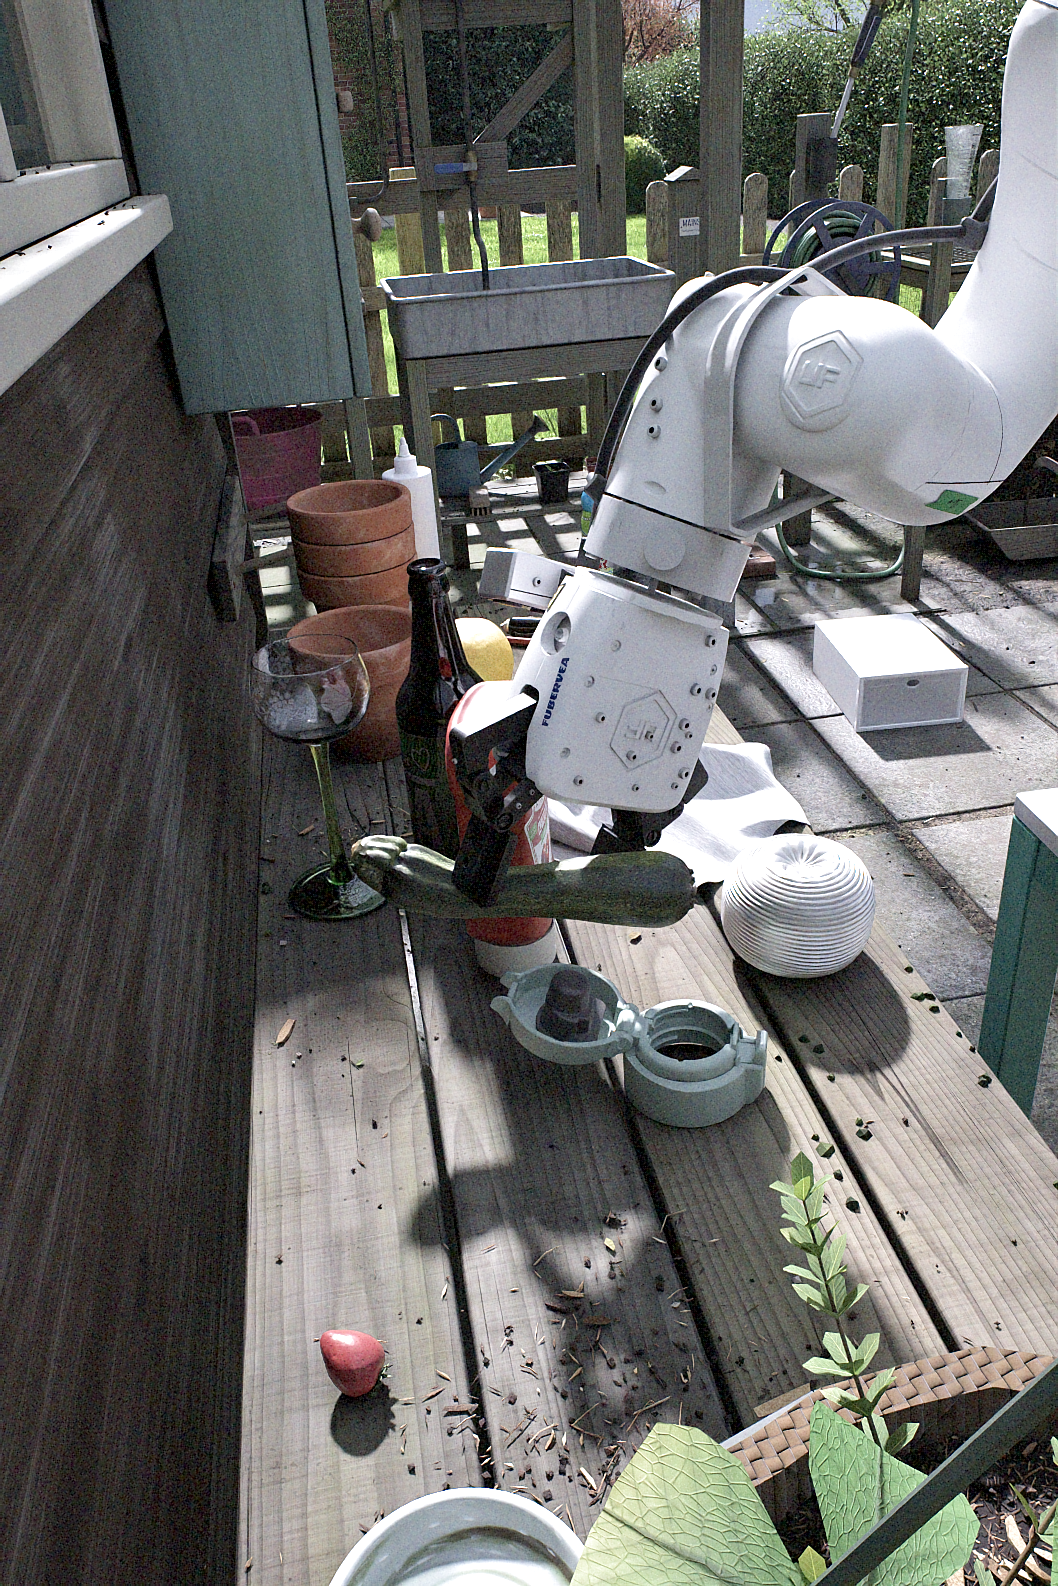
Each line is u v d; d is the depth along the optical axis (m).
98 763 0.621
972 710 2.701
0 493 0.523
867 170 10.839
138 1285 0.569
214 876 1.030
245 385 1.207
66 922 0.552
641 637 0.560
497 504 3.259
